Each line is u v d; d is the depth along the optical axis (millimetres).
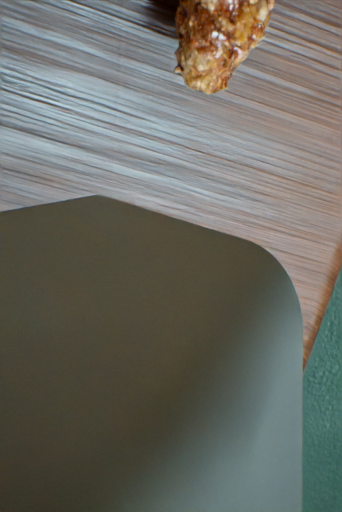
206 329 65
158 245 78
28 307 64
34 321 62
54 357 57
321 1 208
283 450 74
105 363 57
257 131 213
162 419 53
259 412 64
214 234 83
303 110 215
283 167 217
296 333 80
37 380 54
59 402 52
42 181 202
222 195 215
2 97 195
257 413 64
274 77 210
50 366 56
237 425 60
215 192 214
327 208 224
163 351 60
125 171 207
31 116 198
